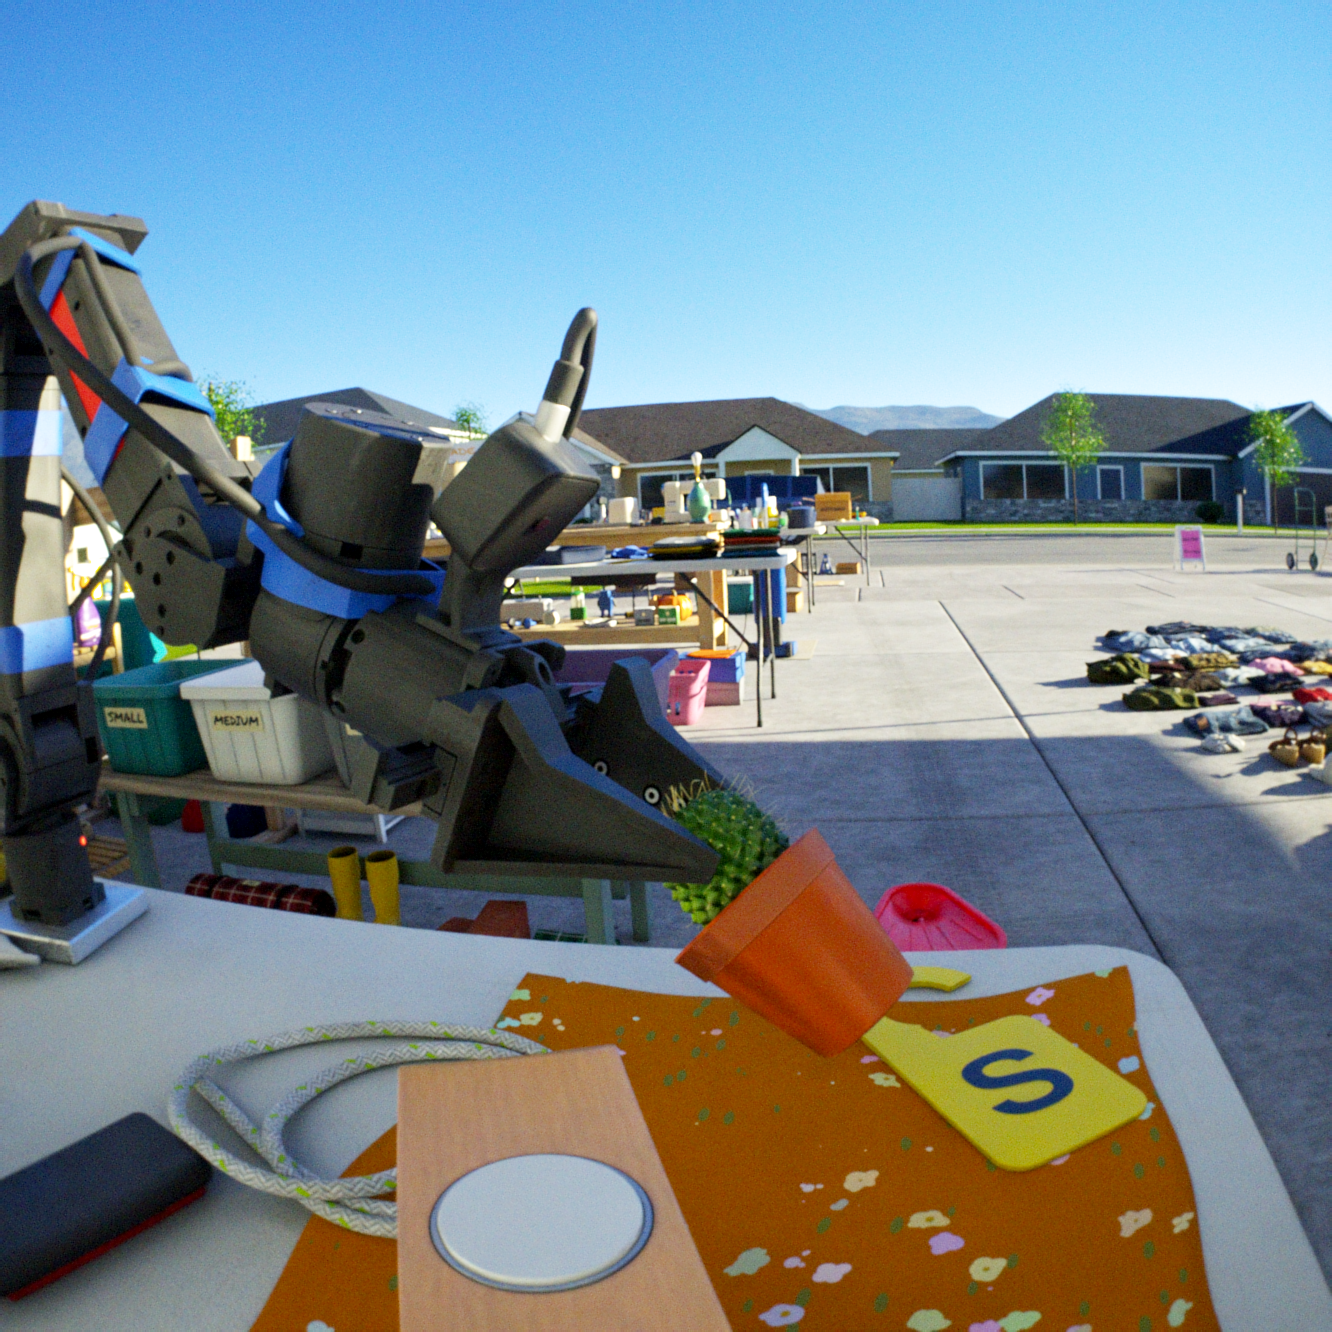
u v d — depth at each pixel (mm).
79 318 362
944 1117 315
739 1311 225
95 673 493
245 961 466
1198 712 3827
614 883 2059
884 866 2469
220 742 1907
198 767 2052
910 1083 340
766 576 4549
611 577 4899
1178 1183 246
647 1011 421
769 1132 321
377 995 437
